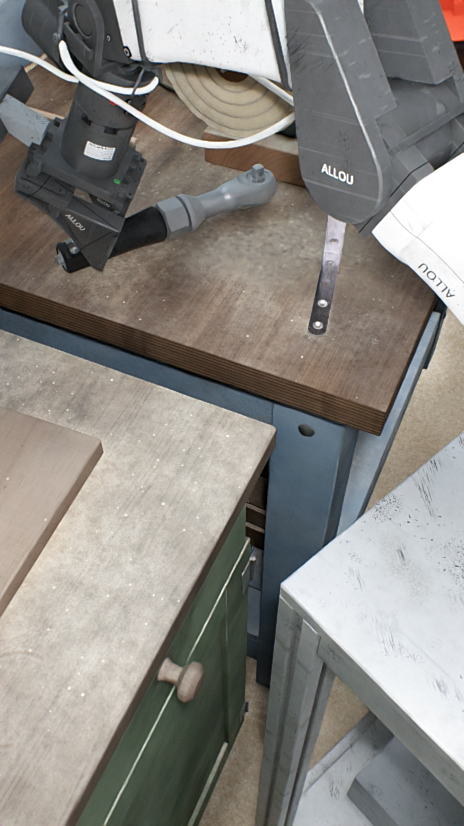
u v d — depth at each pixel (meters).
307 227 0.815
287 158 0.844
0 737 0.500
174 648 0.652
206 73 0.678
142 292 0.749
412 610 0.511
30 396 0.689
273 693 0.680
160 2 0.497
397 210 0.430
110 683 0.523
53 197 0.669
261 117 0.687
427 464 0.588
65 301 0.741
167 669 0.631
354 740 1.203
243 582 0.845
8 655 0.535
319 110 0.417
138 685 0.523
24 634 0.545
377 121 0.413
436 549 0.541
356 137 0.407
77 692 0.519
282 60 0.430
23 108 0.672
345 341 0.706
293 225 0.818
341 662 0.516
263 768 0.880
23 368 0.711
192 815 1.129
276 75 0.451
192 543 0.592
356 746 1.187
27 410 0.679
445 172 0.420
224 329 0.716
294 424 0.786
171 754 0.834
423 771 1.070
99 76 0.602
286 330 0.715
